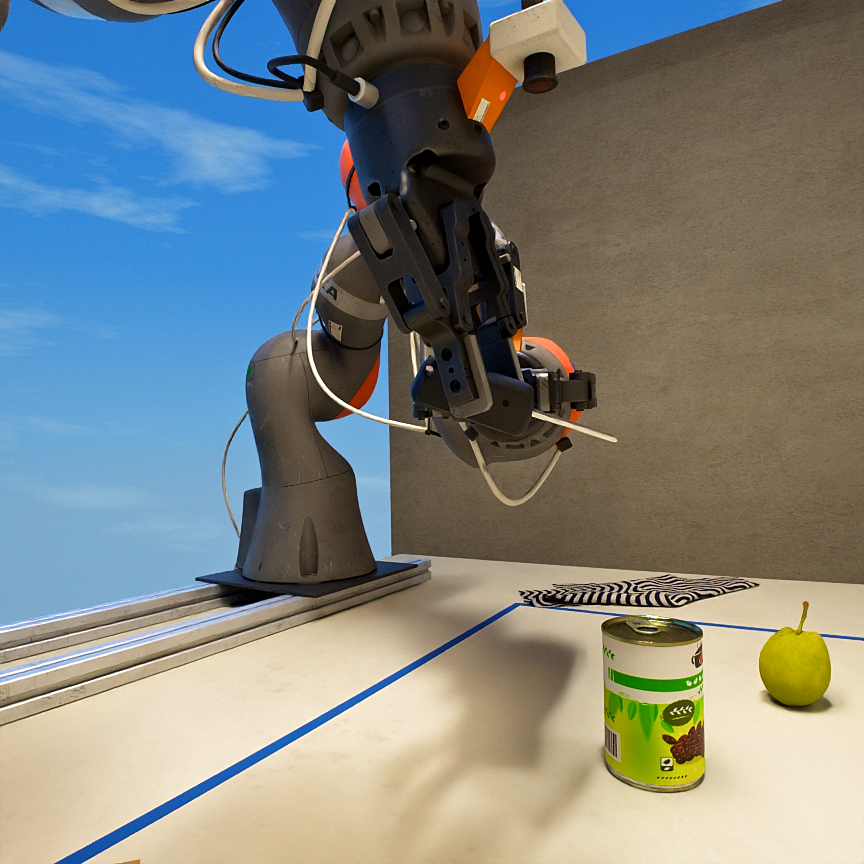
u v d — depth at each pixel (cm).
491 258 30.8
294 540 95.5
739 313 188.0
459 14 27.9
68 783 42.0
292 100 30.7
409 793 40.9
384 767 44.6
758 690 57.0
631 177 206.9
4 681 52.2
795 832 34.7
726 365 189.4
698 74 196.5
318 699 58.1
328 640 78.0
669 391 198.0
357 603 97.5
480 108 28.3
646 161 204.5
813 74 179.0
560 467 216.0
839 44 175.4
